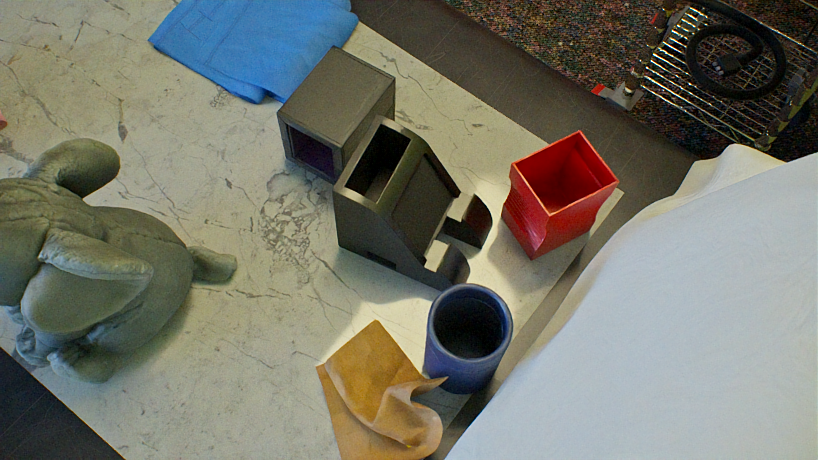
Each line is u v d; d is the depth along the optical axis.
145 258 0.714
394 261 0.815
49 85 0.930
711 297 0.518
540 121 0.934
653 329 0.548
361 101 0.826
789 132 1.859
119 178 0.878
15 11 0.978
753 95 1.634
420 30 0.991
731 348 0.461
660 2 2.030
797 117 1.826
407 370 0.782
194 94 0.932
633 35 1.978
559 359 0.640
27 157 0.886
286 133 0.842
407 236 0.771
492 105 0.942
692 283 0.555
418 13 1.005
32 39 0.960
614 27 1.988
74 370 0.724
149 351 0.790
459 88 0.950
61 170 0.665
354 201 0.738
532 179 0.830
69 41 0.961
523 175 0.810
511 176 0.791
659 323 0.547
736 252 0.541
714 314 0.499
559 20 1.992
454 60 0.971
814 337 0.430
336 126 0.811
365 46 0.974
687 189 0.866
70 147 0.683
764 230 0.537
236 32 0.955
